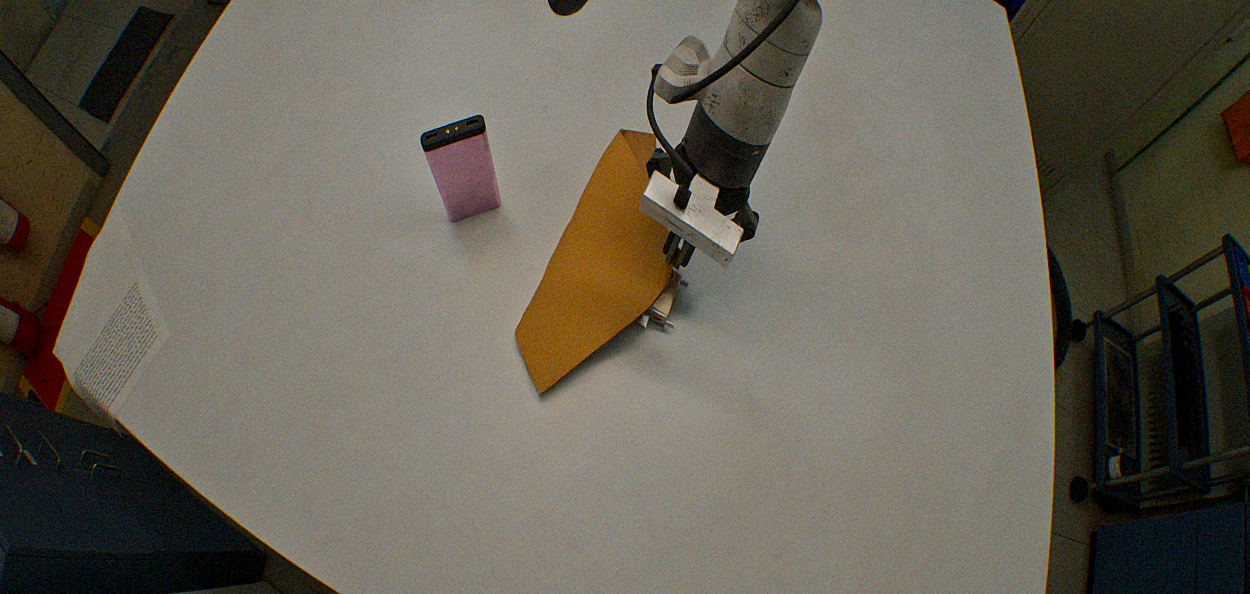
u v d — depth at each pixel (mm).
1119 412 1358
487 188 588
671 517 527
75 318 539
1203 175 1283
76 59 1845
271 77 687
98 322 543
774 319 605
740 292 613
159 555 803
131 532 779
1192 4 734
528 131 669
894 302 622
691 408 566
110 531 715
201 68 693
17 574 436
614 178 590
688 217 406
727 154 407
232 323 562
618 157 596
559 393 564
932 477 549
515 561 504
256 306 571
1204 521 830
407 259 603
